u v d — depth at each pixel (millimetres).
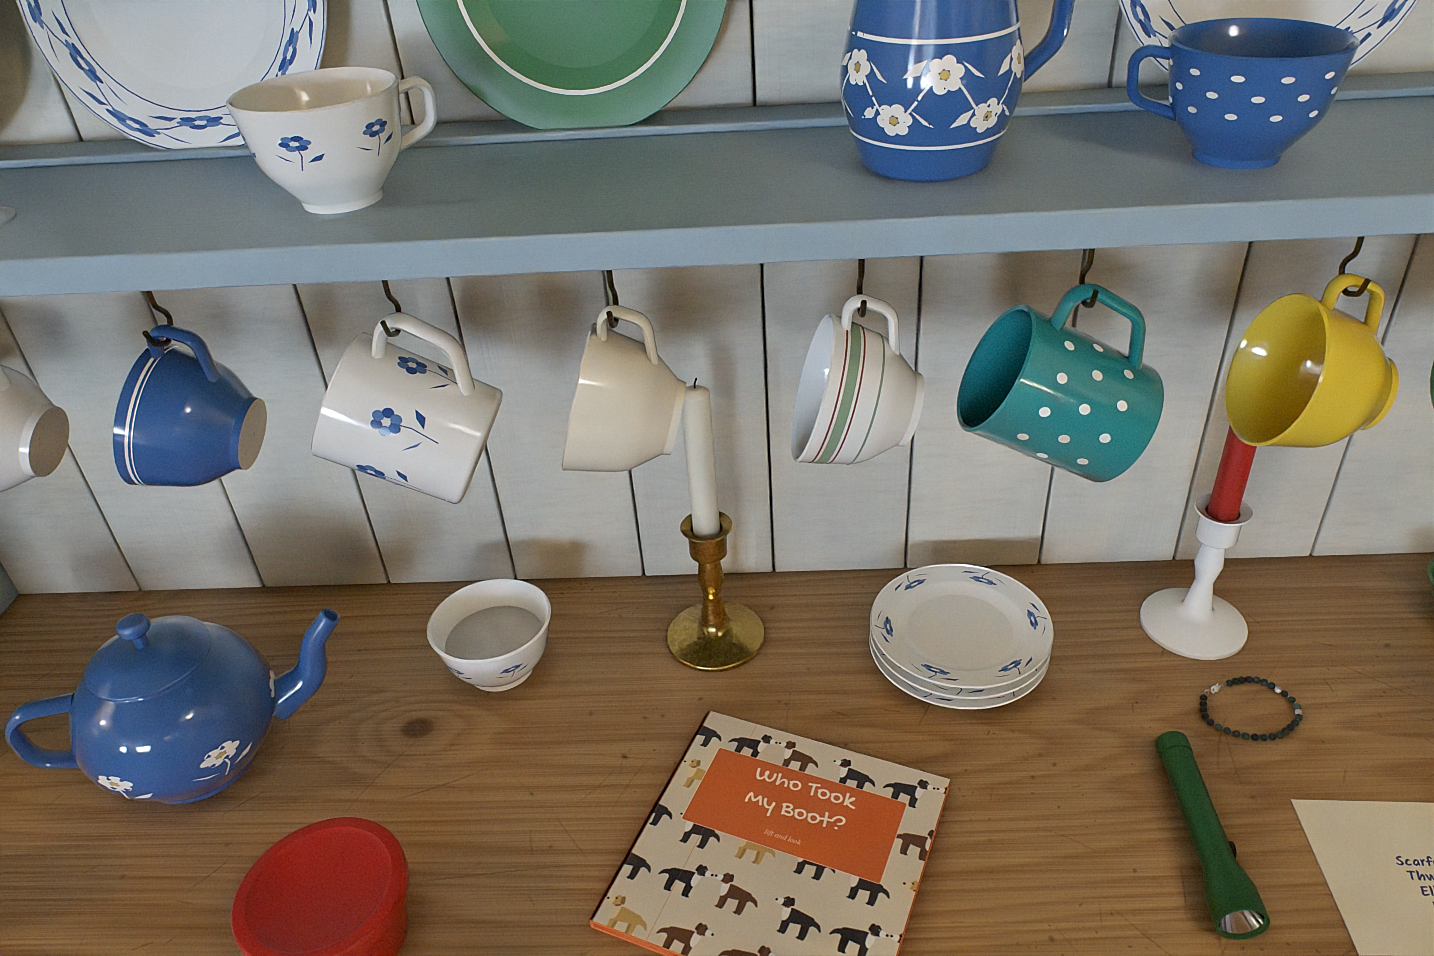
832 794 746
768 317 814
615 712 834
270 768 807
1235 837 710
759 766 770
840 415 592
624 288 802
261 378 856
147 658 740
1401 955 635
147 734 723
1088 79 707
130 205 626
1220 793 739
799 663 866
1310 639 855
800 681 850
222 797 787
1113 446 606
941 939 662
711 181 602
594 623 920
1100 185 562
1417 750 760
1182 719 795
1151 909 671
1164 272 785
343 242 558
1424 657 832
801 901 679
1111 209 536
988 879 695
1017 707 814
